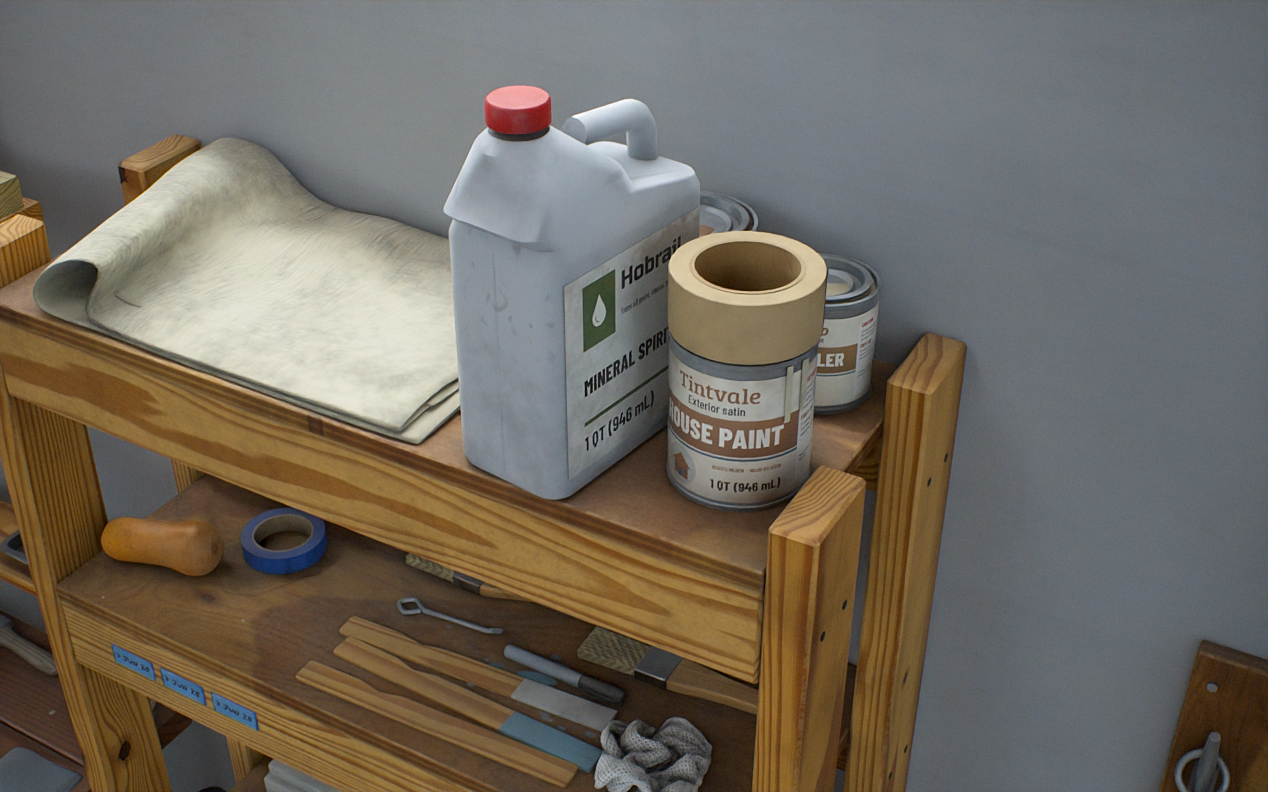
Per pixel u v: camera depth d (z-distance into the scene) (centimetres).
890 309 130.6
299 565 162.0
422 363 128.9
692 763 136.0
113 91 165.8
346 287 141.3
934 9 116.2
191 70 158.3
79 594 158.4
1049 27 112.4
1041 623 138.2
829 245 130.6
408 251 146.8
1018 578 137.1
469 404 115.9
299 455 128.6
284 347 131.3
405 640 152.8
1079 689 139.5
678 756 139.7
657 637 117.5
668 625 116.3
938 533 137.0
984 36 115.2
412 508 124.6
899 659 136.8
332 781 150.3
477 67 140.0
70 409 142.6
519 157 102.7
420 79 143.9
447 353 130.9
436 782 141.4
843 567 112.5
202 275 142.7
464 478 119.6
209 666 151.4
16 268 144.1
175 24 156.3
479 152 103.8
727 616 112.8
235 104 157.4
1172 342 119.3
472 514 121.3
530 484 115.5
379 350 130.9
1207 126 110.0
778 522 107.3
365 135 150.6
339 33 146.1
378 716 144.4
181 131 163.3
